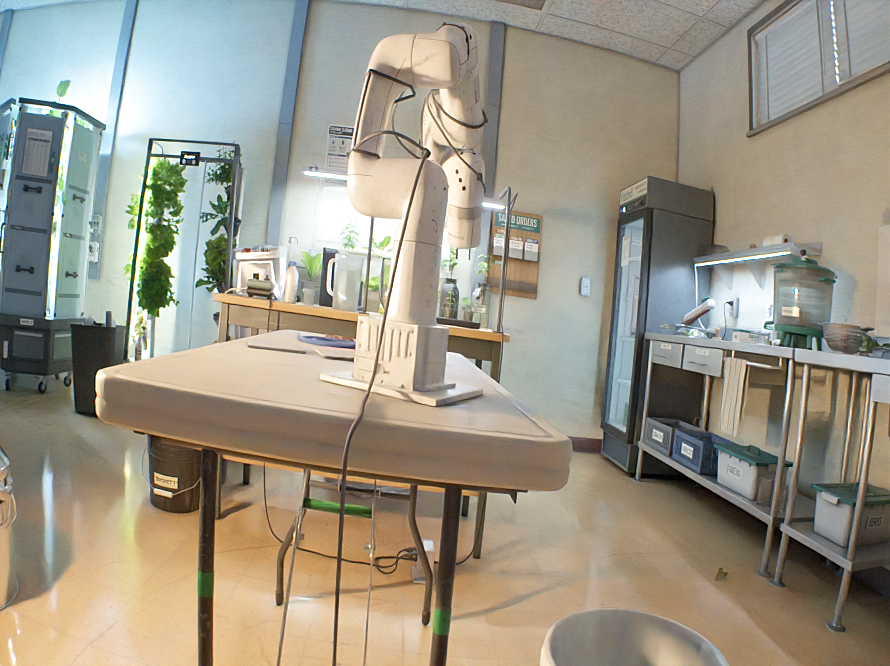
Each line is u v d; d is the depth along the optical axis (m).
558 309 4.665
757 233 3.398
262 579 1.829
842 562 1.701
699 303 3.975
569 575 2.223
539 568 2.272
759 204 3.382
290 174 4.506
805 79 2.898
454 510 0.720
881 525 1.807
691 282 3.967
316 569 1.991
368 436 0.584
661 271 3.950
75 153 3.560
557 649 0.894
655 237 3.942
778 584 2.112
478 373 1.263
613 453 4.295
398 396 0.754
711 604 1.972
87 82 4.358
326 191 4.528
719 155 3.960
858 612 1.768
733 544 2.649
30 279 3.335
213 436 0.572
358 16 4.515
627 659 0.949
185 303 4.467
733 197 3.736
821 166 2.698
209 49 4.436
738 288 3.615
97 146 3.866
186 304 4.468
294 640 1.512
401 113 4.554
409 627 1.701
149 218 3.869
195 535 2.036
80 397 3.234
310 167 4.150
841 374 2.454
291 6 4.476
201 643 0.682
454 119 1.000
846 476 2.268
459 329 2.255
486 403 0.825
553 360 4.670
